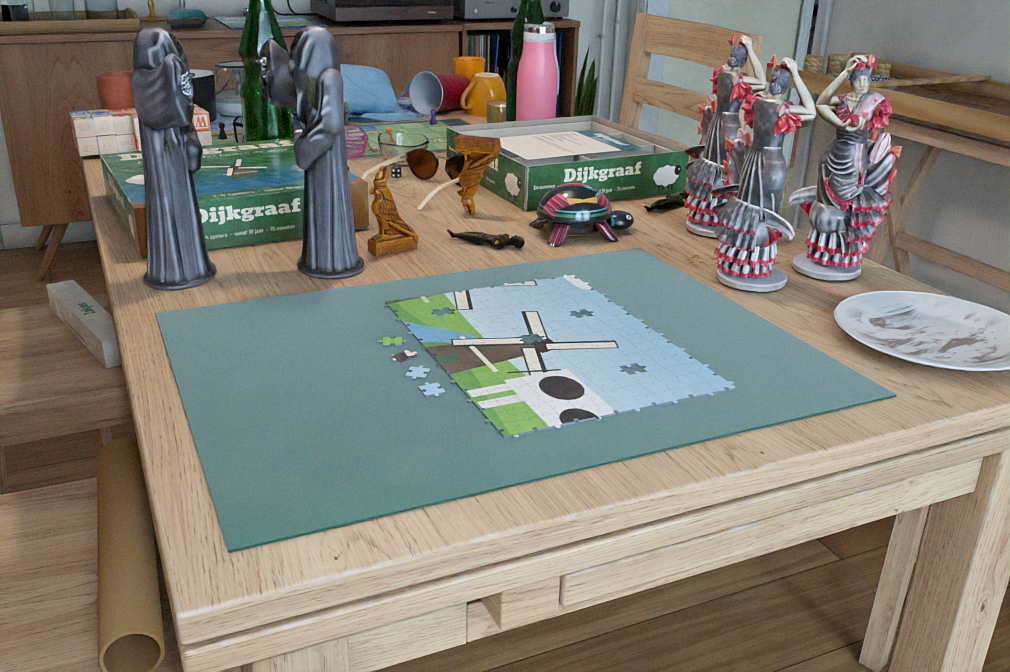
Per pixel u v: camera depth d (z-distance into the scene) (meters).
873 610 1.554
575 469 0.736
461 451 0.756
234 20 3.190
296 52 1.022
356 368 0.887
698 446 0.777
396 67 3.270
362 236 1.250
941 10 2.629
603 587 0.734
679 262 1.187
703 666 1.583
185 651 0.593
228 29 3.012
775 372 0.901
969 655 1.065
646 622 1.678
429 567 0.646
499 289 1.075
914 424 0.819
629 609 1.708
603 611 1.702
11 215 3.347
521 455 0.753
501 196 1.431
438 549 0.645
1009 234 2.541
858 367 0.921
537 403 0.828
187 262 1.065
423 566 0.644
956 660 1.057
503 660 1.585
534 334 0.965
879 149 1.085
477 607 0.749
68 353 1.579
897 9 2.765
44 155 2.917
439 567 0.650
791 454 0.769
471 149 1.302
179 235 1.052
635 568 0.741
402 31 3.219
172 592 0.599
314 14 3.459
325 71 1.024
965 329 1.001
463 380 0.865
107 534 1.044
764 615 1.702
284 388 0.847
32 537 1.123
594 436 0.783
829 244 1.132
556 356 0.917
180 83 0.947
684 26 1.953
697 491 0.729
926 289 1.120
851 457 0.792
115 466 1.162
